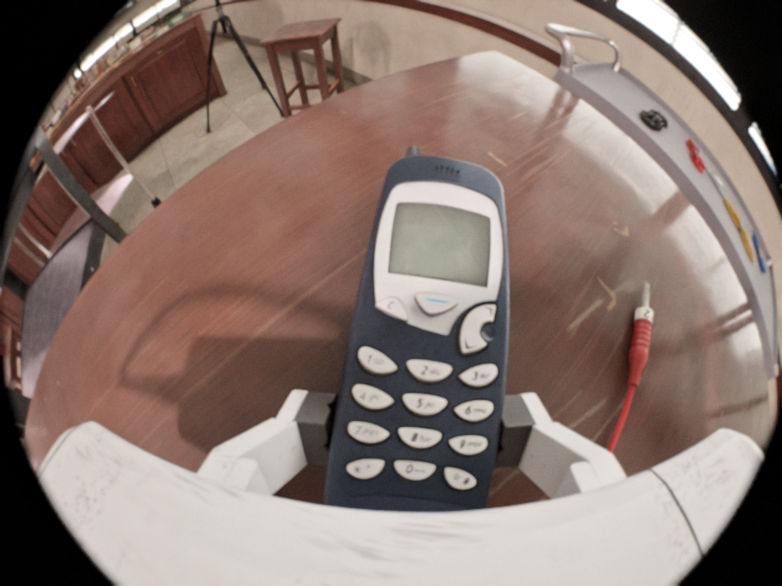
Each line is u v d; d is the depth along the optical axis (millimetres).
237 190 134
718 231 234
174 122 1570
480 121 158
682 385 99
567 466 58
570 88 326
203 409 95
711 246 137
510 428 70
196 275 115
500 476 90
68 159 847
